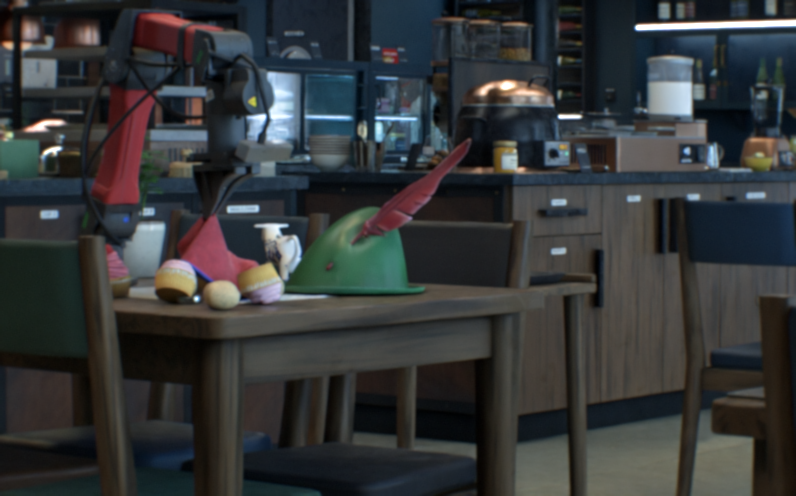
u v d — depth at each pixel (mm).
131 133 3603
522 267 3822
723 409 2055
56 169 6105
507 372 3650
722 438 7568
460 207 7403
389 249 3557
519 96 7449
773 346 1879
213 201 3411
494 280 3853
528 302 3631
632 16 14401
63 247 3065
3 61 12190
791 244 5556
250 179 6265
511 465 3671
